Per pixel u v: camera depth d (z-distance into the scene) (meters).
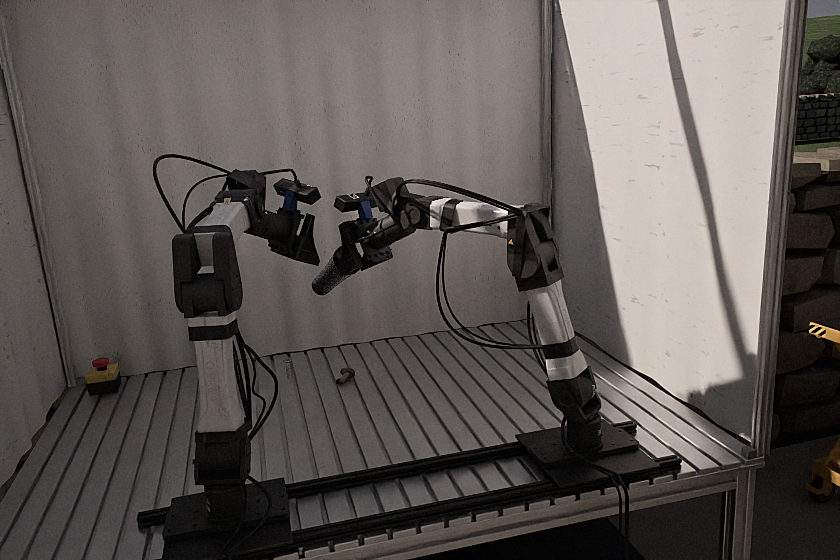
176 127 1.742
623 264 1.681
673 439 1.348
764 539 2.128
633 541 2.149
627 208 1.638
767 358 1.217
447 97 1.901
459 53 1.877
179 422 1.550
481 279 2.059
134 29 1.666
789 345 2.596
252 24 1.726
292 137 1.819
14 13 1.598
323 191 1.871
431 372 1.748
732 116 1.255
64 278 1.757
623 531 2.200
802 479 2.434
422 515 1.130
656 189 1.524
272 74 1.765
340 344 1.992
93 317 1.802
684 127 1.394
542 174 2.022
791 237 2.502
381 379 1.722
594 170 1.776
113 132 1.708
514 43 1.913
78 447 1.487
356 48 1.809
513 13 1.892
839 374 2.705
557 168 1.976
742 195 1.258
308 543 1.084
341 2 1.771
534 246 1.193
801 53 1.092
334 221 1.901
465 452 1.303
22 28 1.608
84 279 1.774
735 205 1.276
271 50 1.751
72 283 1.767
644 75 1.516
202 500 1.184
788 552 2.065
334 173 1.866
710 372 1.407
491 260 2.050
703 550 2.092
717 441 1.334
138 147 1.727
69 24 1.626
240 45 1.734
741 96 1.230
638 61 1.531
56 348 1.755
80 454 1.431
